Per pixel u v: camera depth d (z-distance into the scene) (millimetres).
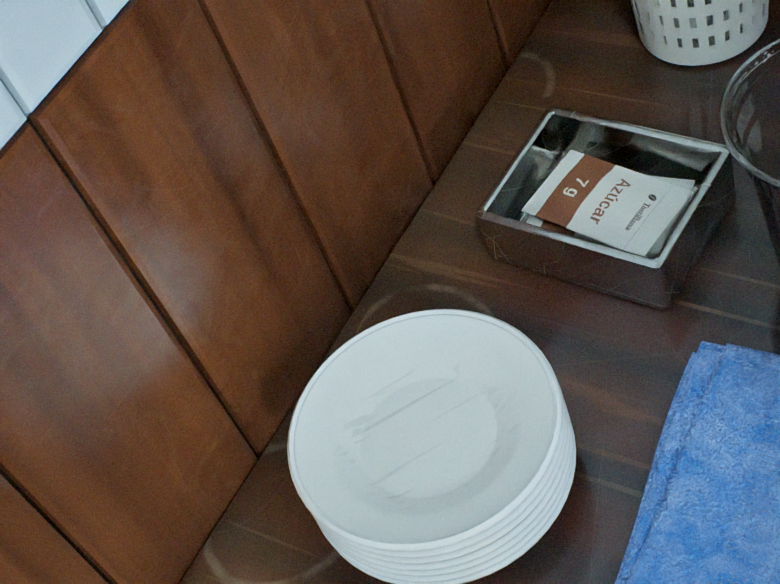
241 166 565
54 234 480
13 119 451
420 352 587
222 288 574
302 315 634
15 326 475
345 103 622
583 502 570
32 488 504
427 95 686
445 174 716
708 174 621
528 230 629
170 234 536
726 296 618
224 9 531
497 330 577
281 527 602
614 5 765
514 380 562
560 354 622
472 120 735
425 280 672
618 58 736
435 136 703
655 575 529
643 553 536
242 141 562
